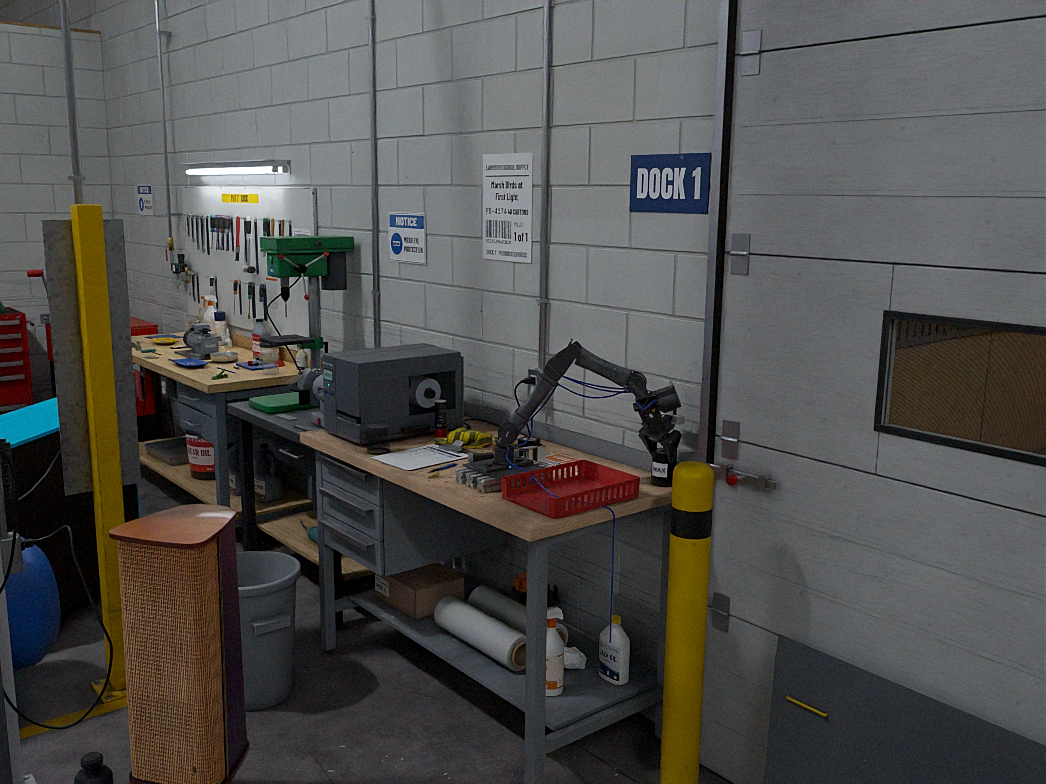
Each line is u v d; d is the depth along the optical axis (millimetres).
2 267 6895
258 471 5059
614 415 3373
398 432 3597
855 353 2538
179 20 5915
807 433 2681
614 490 3024
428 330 4217
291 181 5032
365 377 3470
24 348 6645
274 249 4321
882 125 2407
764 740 2927
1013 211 2189
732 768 3039
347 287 4710
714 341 2918
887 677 2576
